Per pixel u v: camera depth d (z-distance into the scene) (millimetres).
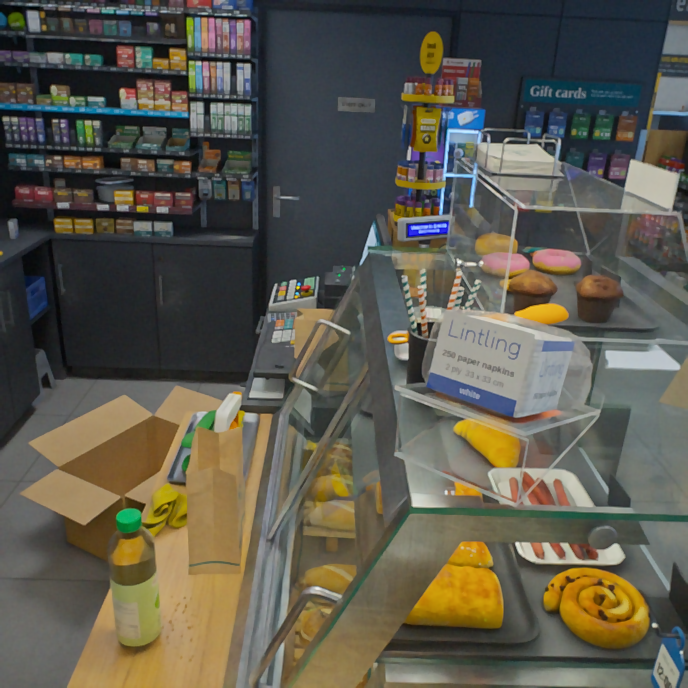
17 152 3709
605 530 631
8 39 3492
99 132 3391
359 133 3707
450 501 647
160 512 1263
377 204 3858
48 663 2107
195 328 3797
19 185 3534
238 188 3646
